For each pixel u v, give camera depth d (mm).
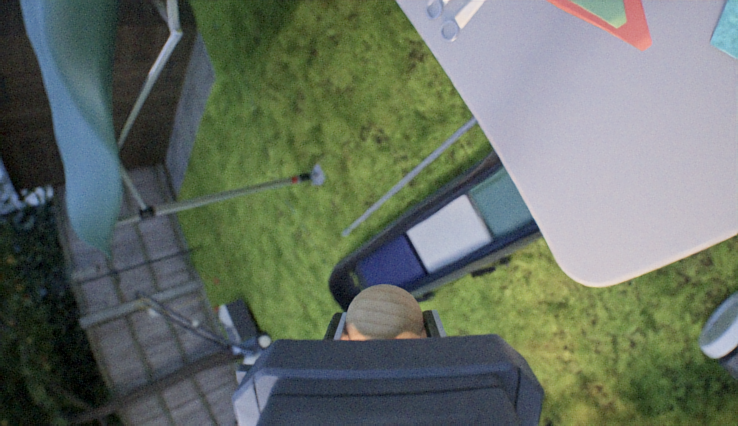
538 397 123
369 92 1624
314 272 2306
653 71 329
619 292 1049
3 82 2134
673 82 316
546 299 1256
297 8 1868
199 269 4451
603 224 410
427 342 141
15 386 2451
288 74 2039
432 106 1409
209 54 2809
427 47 1379
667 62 315
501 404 104
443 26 501
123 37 2582
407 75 1484
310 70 1908
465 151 1377
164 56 766
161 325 3992
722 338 688
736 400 777
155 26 2678
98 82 659
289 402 110
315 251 2269
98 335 3511
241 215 3010
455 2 479
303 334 2659
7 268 2148
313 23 1819
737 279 772
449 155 1430
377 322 163
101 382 3827
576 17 372
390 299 167
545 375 1319
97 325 3536
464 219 1391
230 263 3469
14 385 2458
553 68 410
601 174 399
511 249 1170
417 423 99
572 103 405
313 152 2030
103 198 1074
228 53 2571
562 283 1195
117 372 3461
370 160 1710
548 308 1247
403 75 1478
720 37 265
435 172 1463
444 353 132
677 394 934
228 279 3637
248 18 2271
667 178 344
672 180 340
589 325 1152
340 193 1921
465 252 1419
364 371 124
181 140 3889
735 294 762
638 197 373
